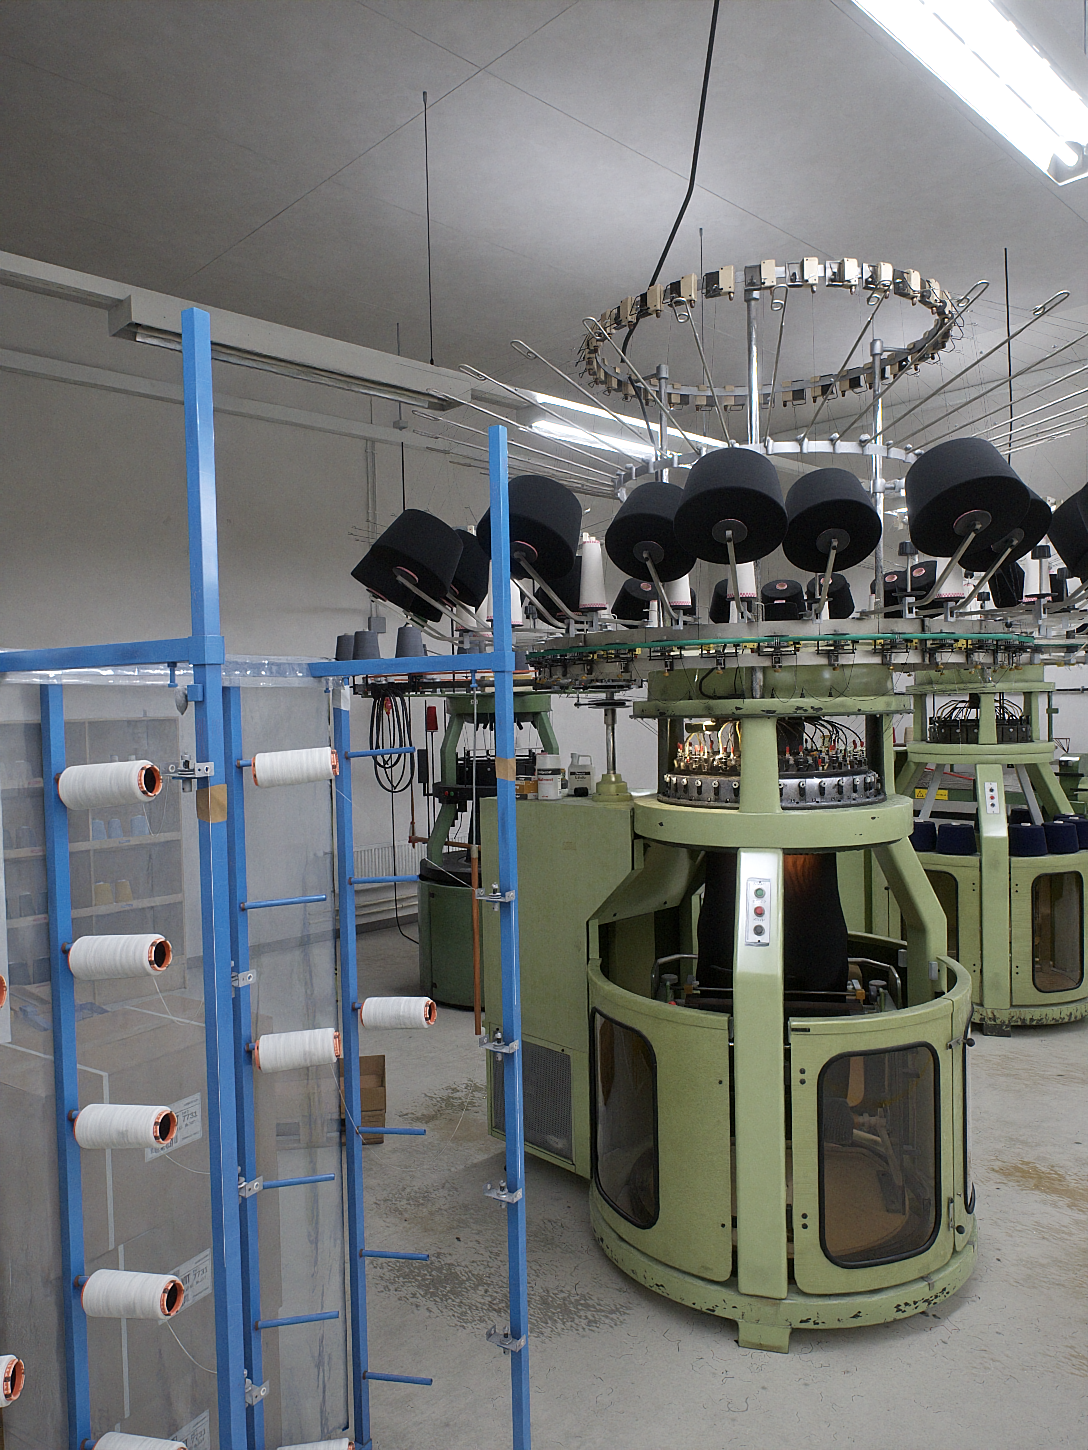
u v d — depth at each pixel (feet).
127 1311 5.922
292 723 26.446
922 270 21.951
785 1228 9.639
